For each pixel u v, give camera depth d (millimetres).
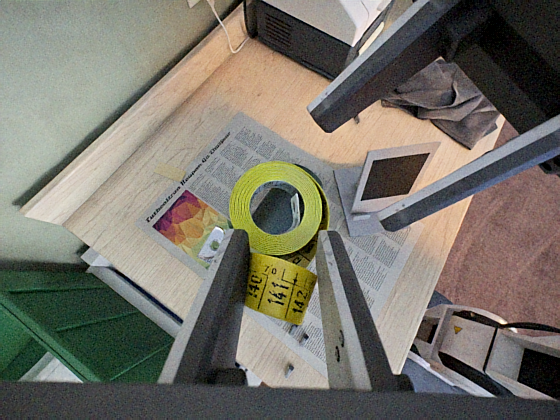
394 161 309
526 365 492
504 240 1327
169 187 417
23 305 298
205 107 474
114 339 358
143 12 357
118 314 416
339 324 58
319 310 357
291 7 420
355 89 86
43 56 289
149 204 407
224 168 431
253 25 533
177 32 422
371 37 472
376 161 304
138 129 418
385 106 481
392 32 77
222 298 63
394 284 372
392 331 351
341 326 56
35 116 314
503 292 1239
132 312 455
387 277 375
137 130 417
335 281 68
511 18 67
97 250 380
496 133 467
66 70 315
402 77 95
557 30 58
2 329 398
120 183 418
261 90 491
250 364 334
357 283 69
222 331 58
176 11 400
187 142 447
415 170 329
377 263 381
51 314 325
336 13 383
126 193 412
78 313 361
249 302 81
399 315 358
